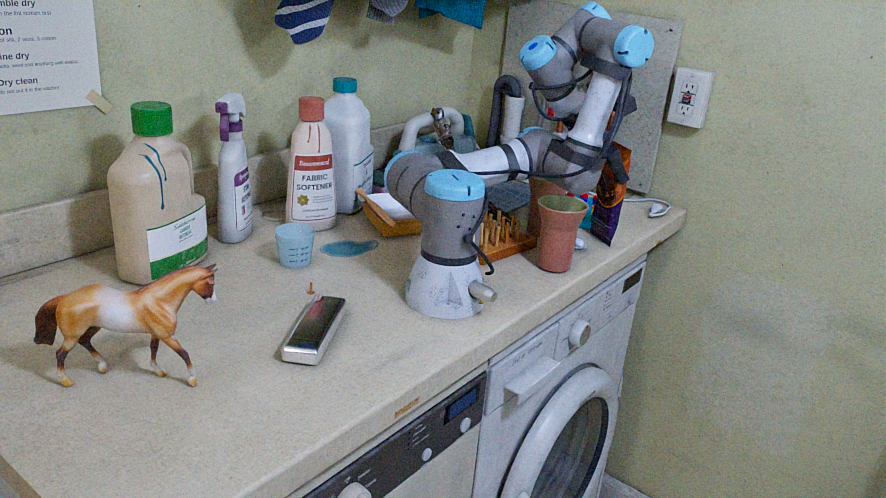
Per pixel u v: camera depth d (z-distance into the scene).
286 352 0.951
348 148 1.385
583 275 1.285
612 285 1.474
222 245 1.272
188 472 0.763
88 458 0.769
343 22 1.509
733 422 1.726
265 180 1.452
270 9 1.355
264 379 0.923
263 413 0.862
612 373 1.666
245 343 0.995
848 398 1.544
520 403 1.202
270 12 1.357
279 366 0.952
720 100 1.535
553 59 1.191
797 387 1.606
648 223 1.544
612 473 1.995
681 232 1.672
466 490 1.233
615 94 1.156
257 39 1.354
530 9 1.735
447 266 1.086
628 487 1.966
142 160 1.056
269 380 0.922
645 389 1.852
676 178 1.643
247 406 0.871
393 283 1.194
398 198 1.170
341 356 0.986
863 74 1.360
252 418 0.851
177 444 0.800
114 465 0.763
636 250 1.456
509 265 1.295
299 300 1.116
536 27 1.739
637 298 1.625
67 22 1.075
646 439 1.894
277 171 1.469
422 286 1.101
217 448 0.800
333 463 0.853
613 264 1.378
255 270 1.195
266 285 1.151
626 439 1.933
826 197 1.459
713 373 1.722
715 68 1.523
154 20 1.184
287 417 0.858
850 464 1.581
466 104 1.947
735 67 1.498
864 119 1.379
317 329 0.996
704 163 1.594
